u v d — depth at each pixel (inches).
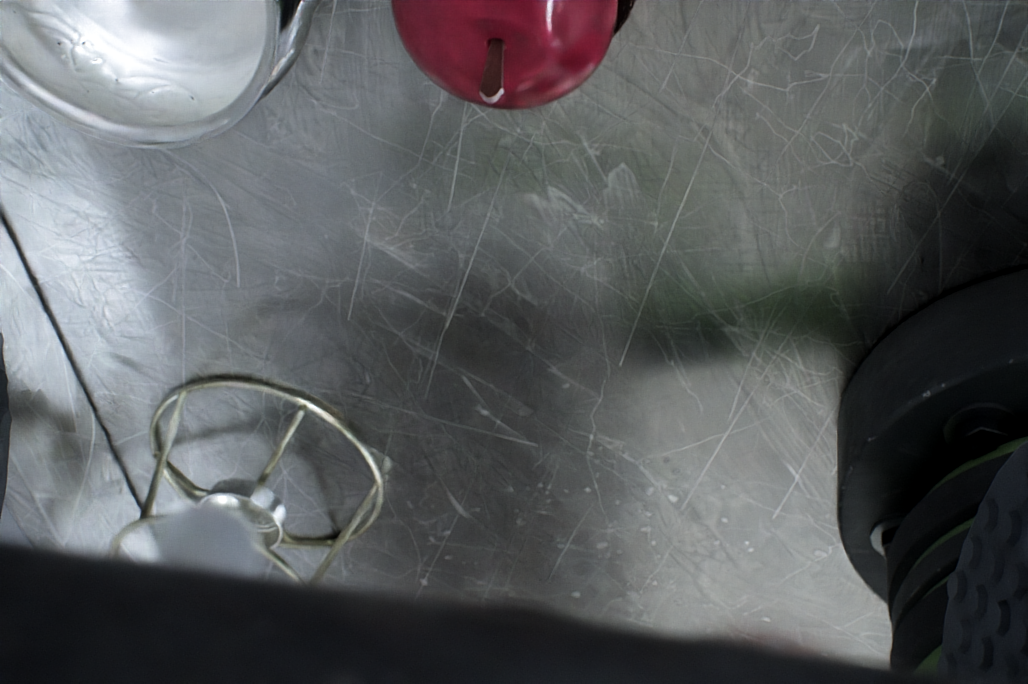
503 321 19.44
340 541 21.68
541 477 21.84
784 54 15.30
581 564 23.33
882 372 17.47
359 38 16.46
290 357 21.10
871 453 17.14
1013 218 16.19
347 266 19.35
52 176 19.39
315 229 18.96
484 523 23.10
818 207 16.72
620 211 17.48
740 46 15.35
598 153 16.89
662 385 19.65
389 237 18.75
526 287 18.85
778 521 21.28
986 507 4.12
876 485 17.55
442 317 19.67
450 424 21.39
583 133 16.72
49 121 18.63
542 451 21.36
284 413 22.16
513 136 17.00
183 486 24.38
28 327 21.07
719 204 17.04
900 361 17.15
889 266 17.14
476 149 17.28
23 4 16.06
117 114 16.12
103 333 21.72
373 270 19.29
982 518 4.14
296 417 21.67
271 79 15.02
